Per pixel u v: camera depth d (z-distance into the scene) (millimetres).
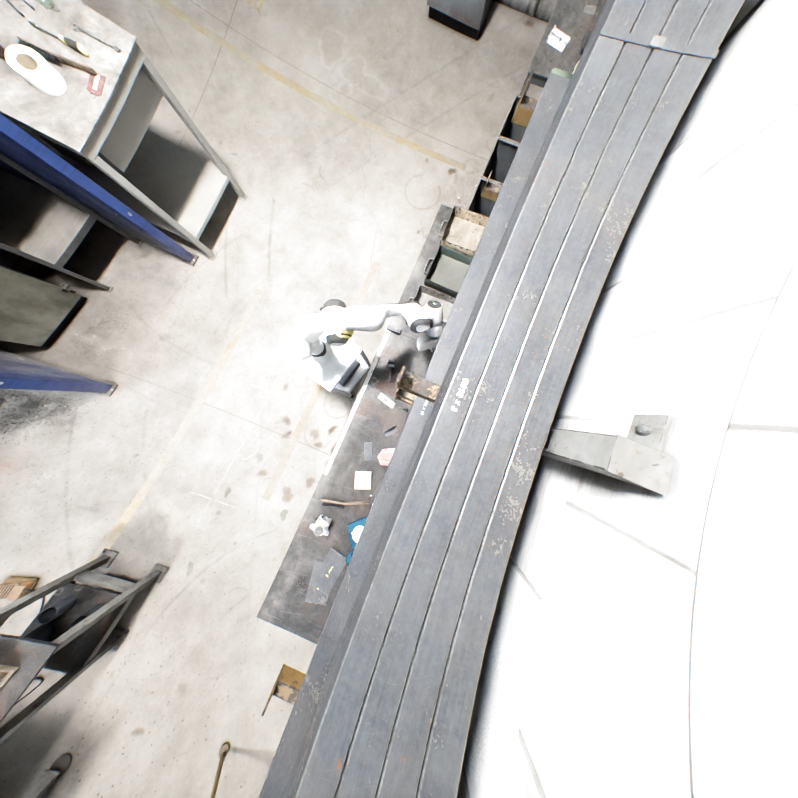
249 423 2323
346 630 445
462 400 430
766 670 287
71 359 2361
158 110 2675
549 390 436
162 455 2273
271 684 2089
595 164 492
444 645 384
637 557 390
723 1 524
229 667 2097
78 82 1687
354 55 2819
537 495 625
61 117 1659
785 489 307
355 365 2092
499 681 553
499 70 2841
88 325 2401
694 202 584
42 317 2243
